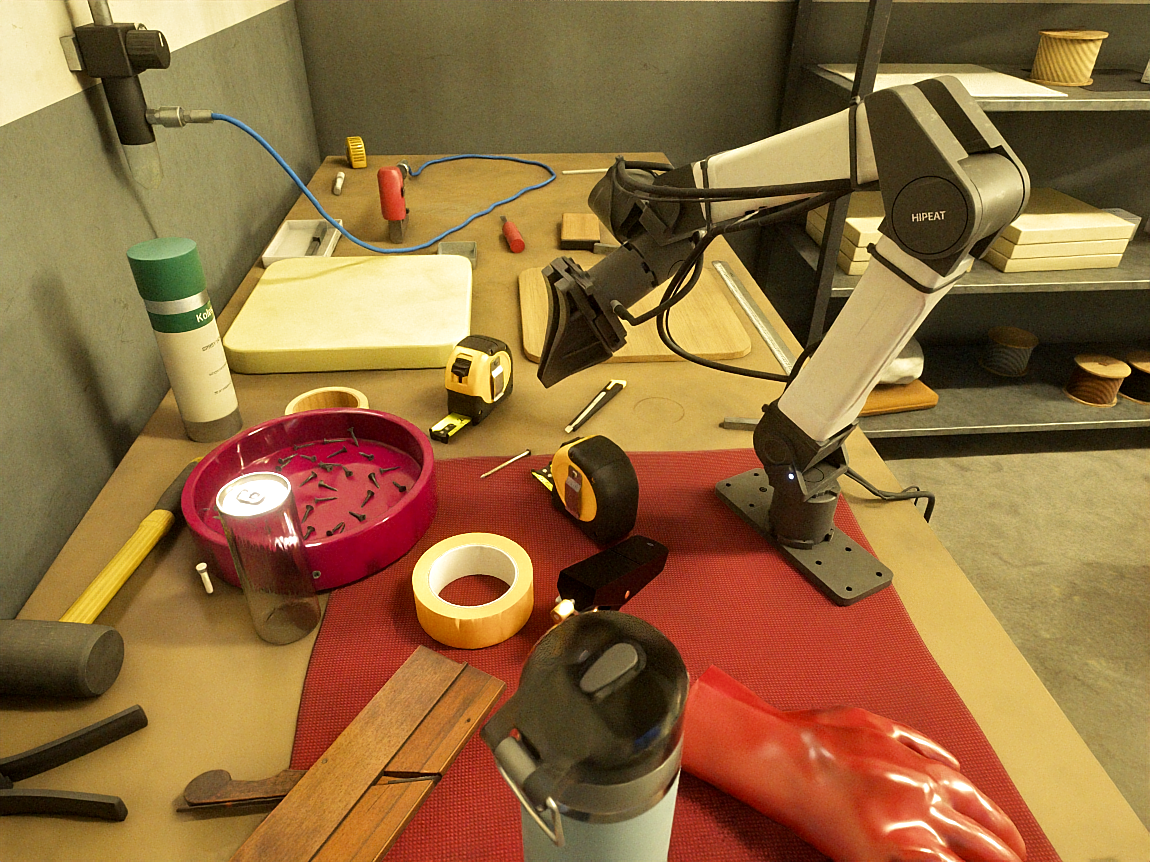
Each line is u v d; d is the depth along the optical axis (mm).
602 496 745
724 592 734
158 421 968
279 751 591
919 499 2212
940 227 533
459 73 2082
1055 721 622
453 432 938
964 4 2100
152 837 535
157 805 554
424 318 1131
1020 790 572
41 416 835
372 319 1126
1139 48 2206
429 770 554
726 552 781
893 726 564
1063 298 2644
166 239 850
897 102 524
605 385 1056
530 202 1719
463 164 1970
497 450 925
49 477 845
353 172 1897
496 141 2189
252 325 1105
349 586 734
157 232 1132
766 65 2141
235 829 540
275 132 1746
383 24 2001
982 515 2156
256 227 1586
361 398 973
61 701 626
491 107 2137
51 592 725
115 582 698
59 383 870
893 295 598
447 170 1923
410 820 529
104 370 968
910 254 556
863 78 1686
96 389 948
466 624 654
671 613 712
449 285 1233
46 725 607
